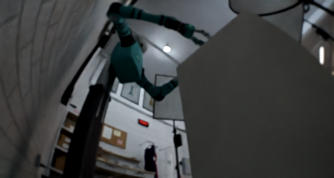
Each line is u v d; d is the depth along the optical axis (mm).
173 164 3584
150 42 3478
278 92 244
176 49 4240
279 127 211
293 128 185
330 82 138
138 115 3824
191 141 377
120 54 935
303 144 153
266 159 201
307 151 139
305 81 194
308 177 111
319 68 168
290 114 202
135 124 3556
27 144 371
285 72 244
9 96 171
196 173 308
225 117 332
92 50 1783
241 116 297
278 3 389
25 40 172
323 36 608
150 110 4286
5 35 91
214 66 453
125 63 948
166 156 3318
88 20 645
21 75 214
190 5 3288
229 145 284
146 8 3279
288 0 344
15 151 228
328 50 3977
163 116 1504
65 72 808
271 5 420
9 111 181
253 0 527
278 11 377
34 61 269
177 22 677
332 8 2111
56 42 383
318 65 172
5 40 97
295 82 215
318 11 2606
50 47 349
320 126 135
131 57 923
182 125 5026
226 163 265
